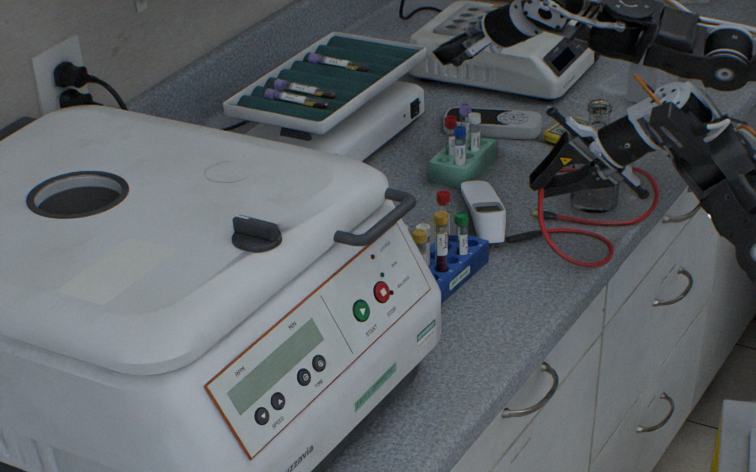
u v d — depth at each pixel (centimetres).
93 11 168.0
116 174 131.7
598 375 192.4
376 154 185.5
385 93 188.0
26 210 127.1
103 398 114.4
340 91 176.8
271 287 118.9
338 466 136.5
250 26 199.2
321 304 124.4
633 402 214.9
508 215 171.9
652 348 213.6
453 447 139.0
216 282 116.5
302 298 123.1
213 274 117.1
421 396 144.5
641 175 178.9
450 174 176.6
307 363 122.9
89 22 168.2
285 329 120.8
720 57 160.8
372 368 130.2
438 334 141.0
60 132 139.4
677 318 221.4
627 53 166.4
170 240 121.7
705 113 151.4
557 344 170.4
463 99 197.8
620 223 168.9
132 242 121.7
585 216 171.2
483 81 197.2
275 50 203.2
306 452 124.8
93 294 115.5
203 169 131.6
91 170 132.6
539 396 171.4
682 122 144.9
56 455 123.8
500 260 164.0
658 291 204.8
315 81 180.4
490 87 197.3
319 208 125.5
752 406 204.7
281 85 178.1
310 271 124.4
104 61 173.7
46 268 119.1
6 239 123.3
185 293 115.1
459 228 160.9
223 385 115.2
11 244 122.5
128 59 177.8
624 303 191.0
